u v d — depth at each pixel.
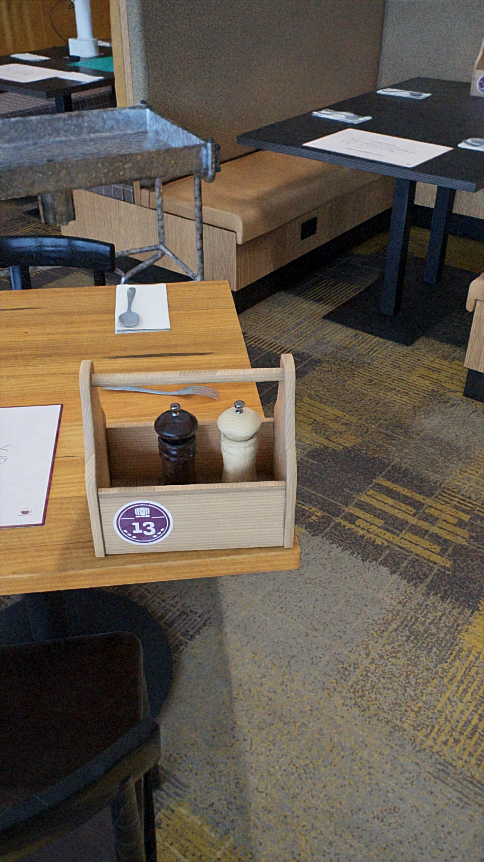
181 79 3.028
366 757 1.538
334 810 1.448
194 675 1.698
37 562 0.951
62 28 4.843
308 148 2.544
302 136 2.673
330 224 3.499
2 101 4.496
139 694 1.124
